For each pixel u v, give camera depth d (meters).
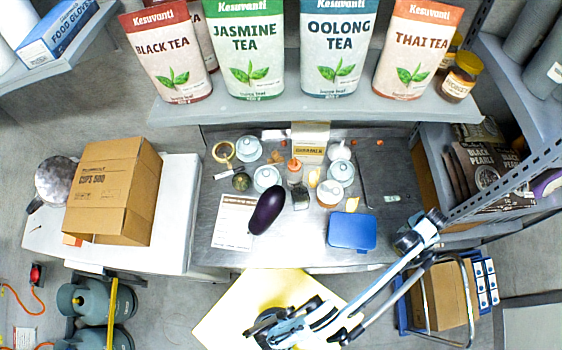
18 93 0.732
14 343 0.653
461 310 1.003
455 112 0.544
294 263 0.830
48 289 1.026
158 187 0.979
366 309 1.452
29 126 0.943
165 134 1.076
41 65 0.359
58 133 1.021
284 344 0.505
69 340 0.915
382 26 0.603
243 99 0.579
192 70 0.506
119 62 0.696
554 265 0.873
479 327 1.284
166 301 1.525
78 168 0.818
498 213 0.727
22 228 0.918
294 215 0.910
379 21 0.590
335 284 1.544
